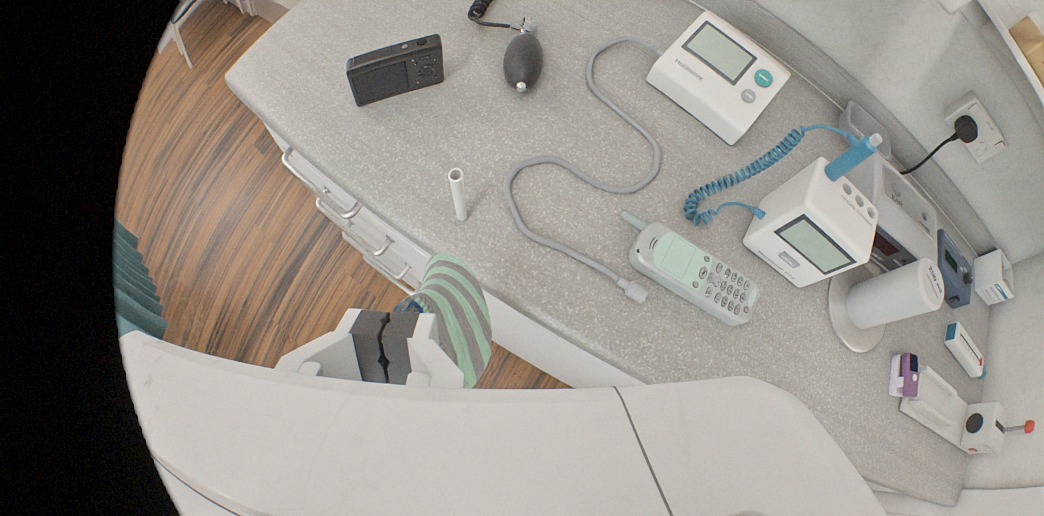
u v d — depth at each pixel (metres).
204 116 0.855
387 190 0.324
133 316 0.309
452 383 0.081
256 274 0.890
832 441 0.071
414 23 0.382
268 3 0.928
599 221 0.388
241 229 0.892
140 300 0.372
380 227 0.500
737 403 0.081
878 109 0.557
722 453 0.066
